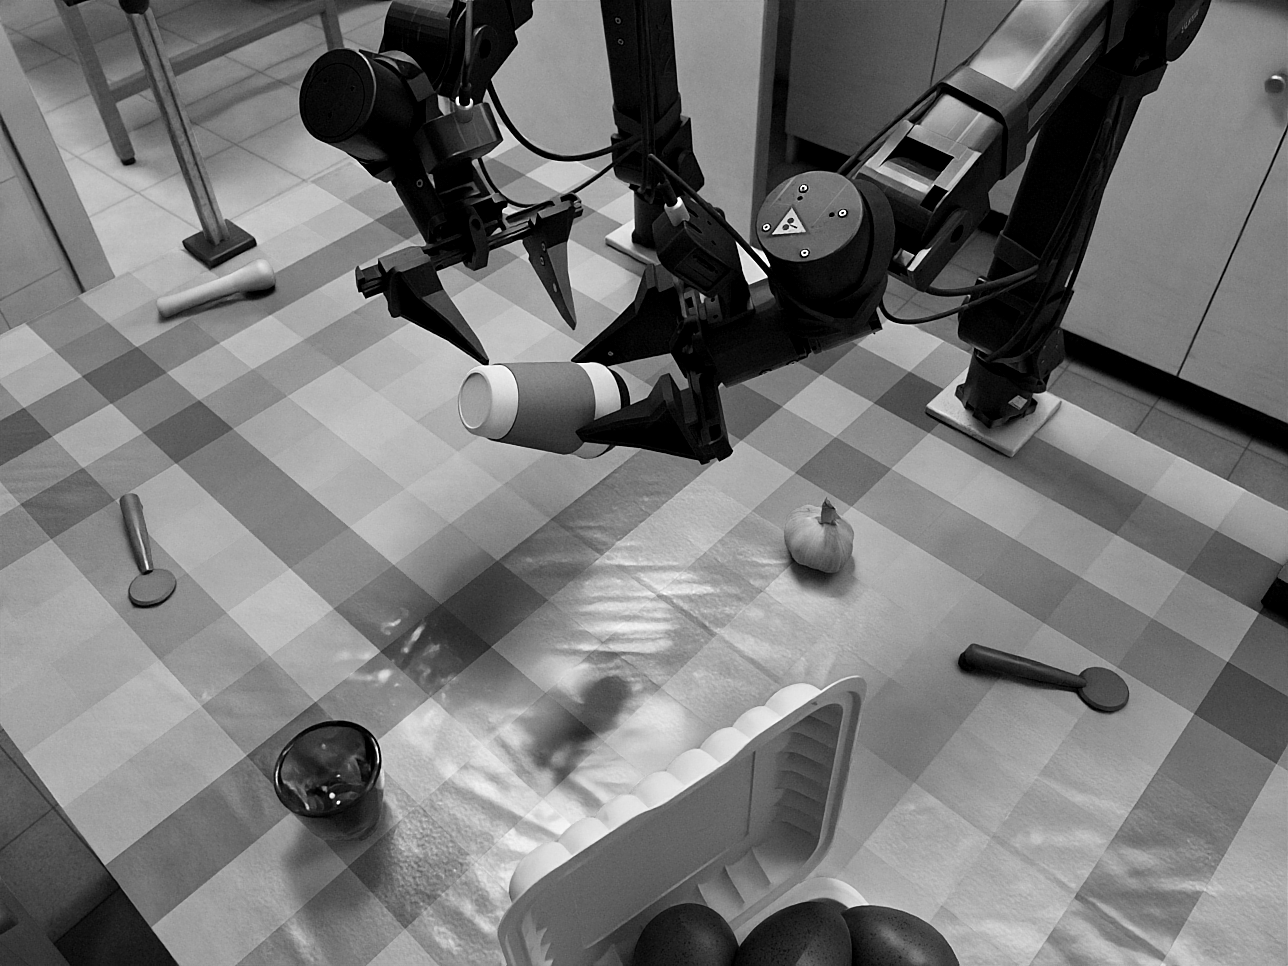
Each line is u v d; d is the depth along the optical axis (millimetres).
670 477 950
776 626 838
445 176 717
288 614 855
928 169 657
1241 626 828
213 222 1183
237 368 1065
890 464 955
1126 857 704
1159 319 2151
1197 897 684
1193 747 757
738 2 1885
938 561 879
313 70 696
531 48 2270
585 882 538
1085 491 928
